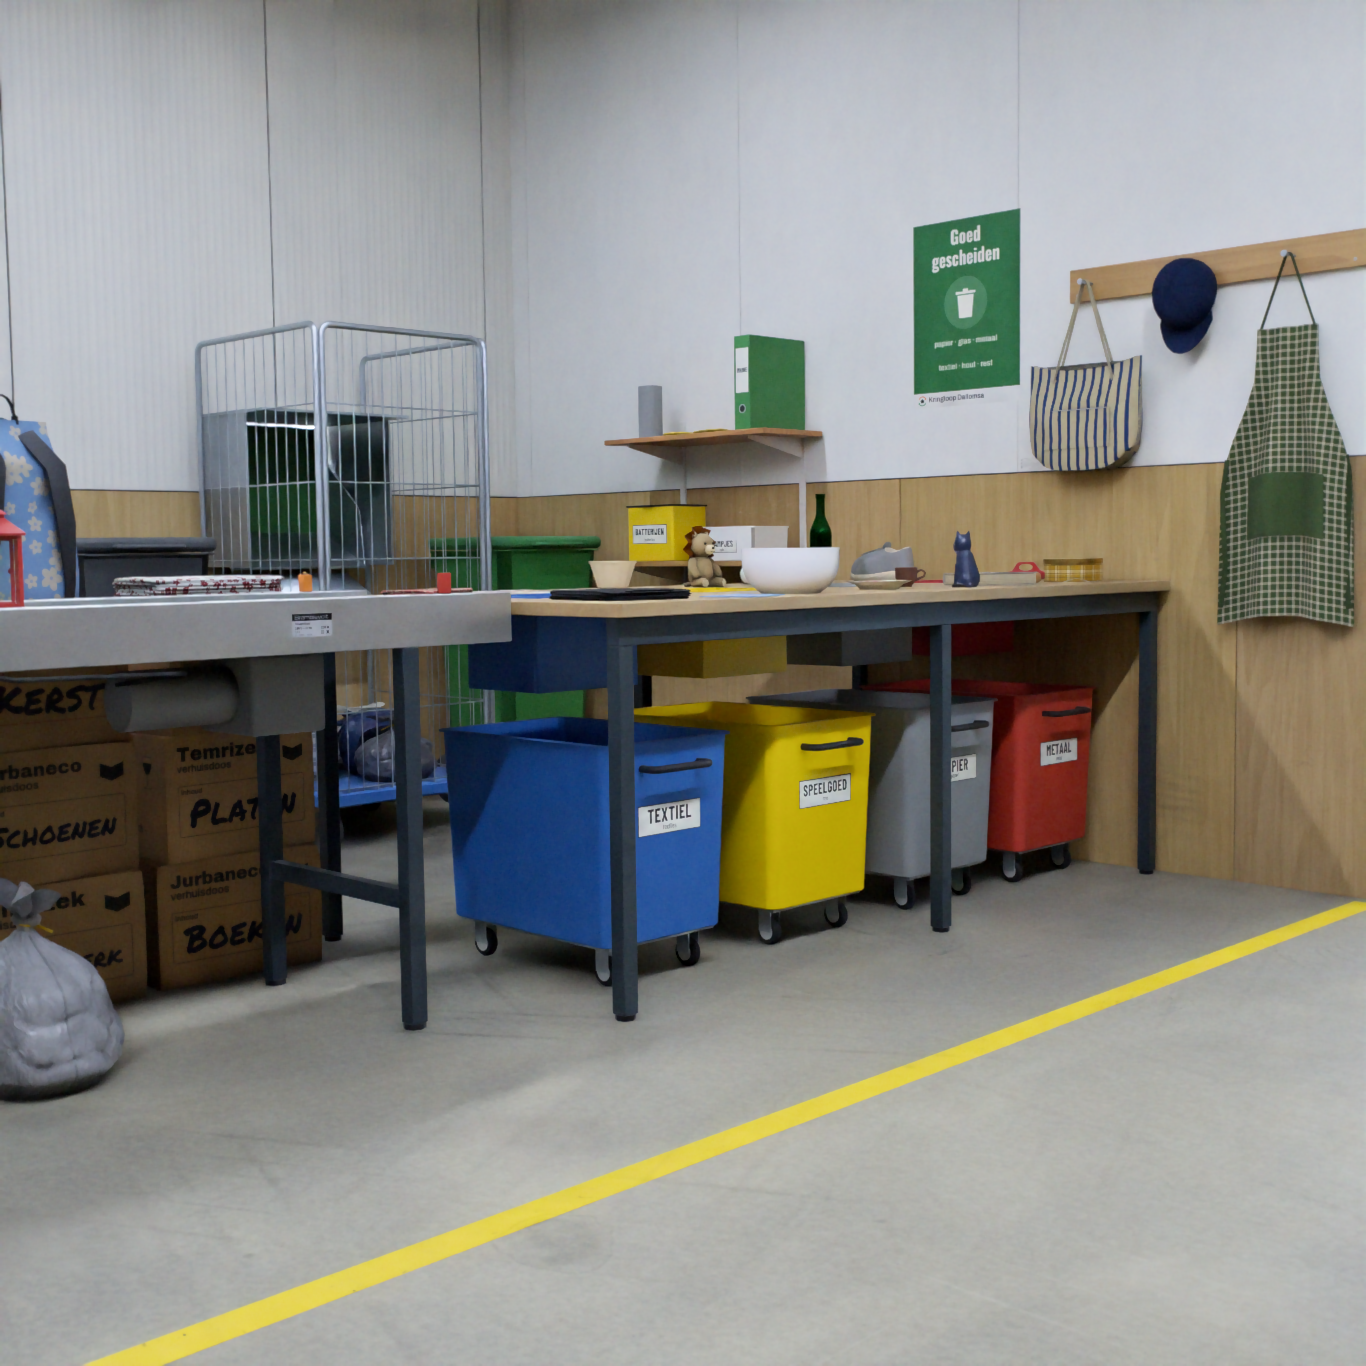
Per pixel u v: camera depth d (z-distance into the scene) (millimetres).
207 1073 3227
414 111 6689
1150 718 5021
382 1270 2325
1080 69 5138
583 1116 2952
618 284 6627
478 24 6902
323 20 6378
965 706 4642
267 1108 3017
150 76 5897
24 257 5610
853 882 4350
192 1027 3544
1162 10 4936
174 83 5962
